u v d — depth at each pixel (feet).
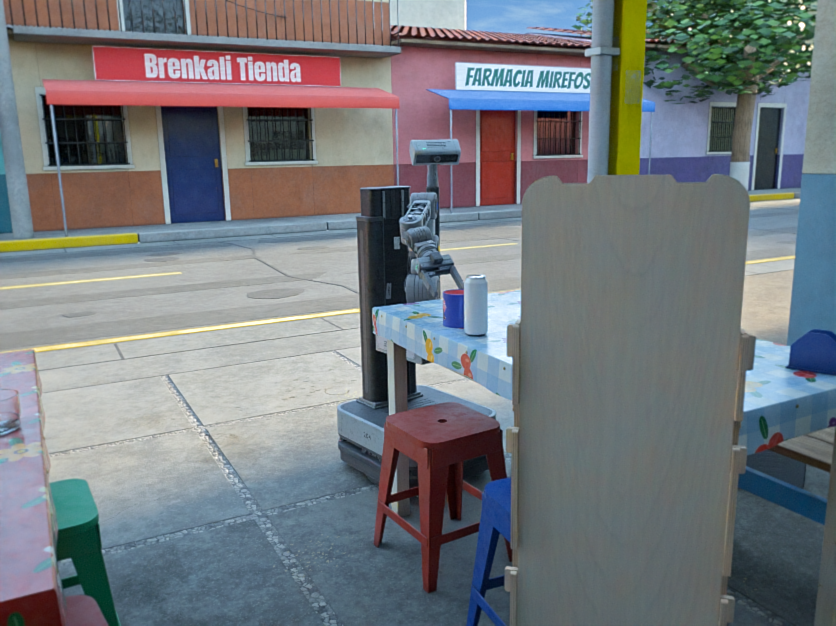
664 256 3.212
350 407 9.669
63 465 10.079
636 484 3.457
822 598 5.931
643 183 3.174
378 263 9.294
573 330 3.387
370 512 8.599
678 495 3.414
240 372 14.270
